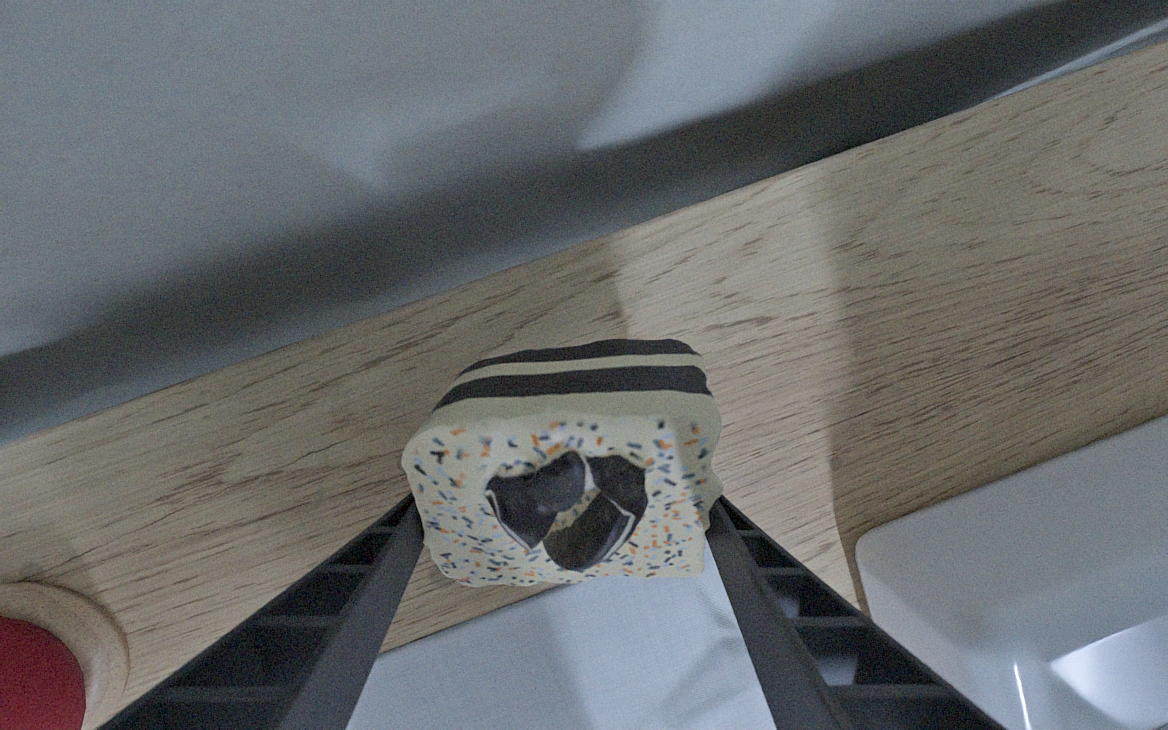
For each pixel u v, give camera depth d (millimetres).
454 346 205
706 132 289
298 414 202
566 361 126
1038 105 215
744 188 208
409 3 94
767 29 167
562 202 350
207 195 144
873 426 229
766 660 97
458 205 257
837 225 213
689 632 234
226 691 74
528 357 129
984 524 201
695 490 116
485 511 121
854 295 219
